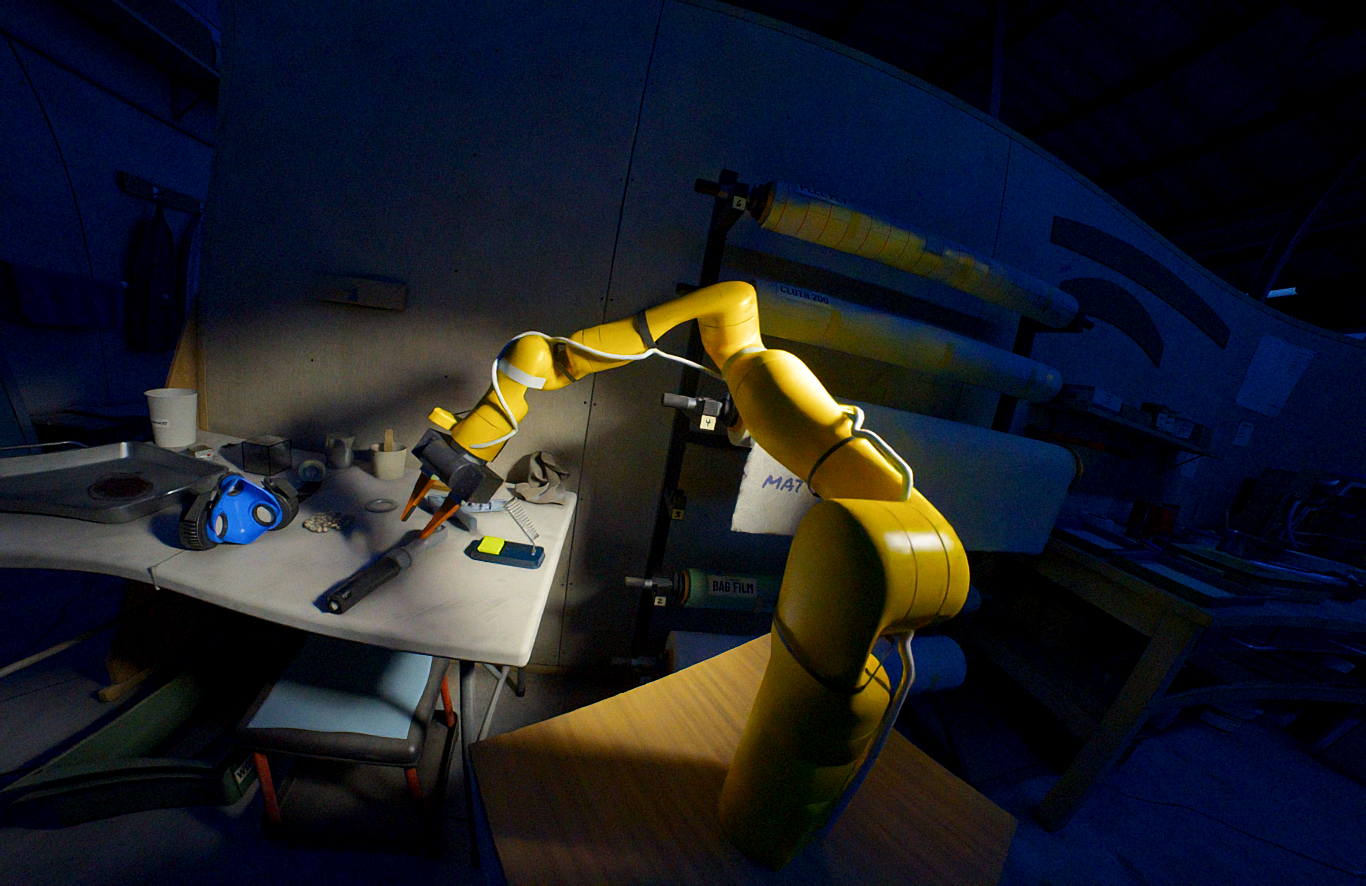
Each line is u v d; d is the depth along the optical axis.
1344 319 2.781
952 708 1.326
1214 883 0.727
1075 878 0.685
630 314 1.018
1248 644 0.643
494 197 0.909
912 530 0.220
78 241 1.257
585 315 1.004
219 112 0.731
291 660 0.643
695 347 0.940
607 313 1.010
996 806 0.307
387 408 0.988
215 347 0.876
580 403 1.054
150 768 0.520
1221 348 1.380
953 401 1.204
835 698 0.216
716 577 0.922
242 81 0.724
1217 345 1.370
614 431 1.084
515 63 0.836
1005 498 0.808
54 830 0.521
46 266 1.198
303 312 0.900
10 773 0.576
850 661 0.209
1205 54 1.727
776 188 0.713
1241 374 1.447
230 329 0.874
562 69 0.855
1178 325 1.298
